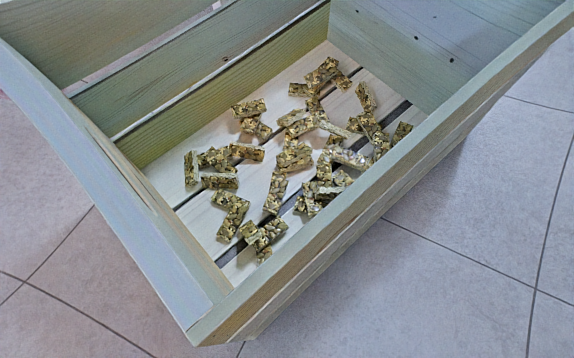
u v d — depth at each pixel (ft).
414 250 1.558
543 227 1.594
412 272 1.517
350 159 1.656
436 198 1.664
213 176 1.626
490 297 1.468
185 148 1.789
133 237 0.681
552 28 0.893
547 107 1.871
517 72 1.224
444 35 1.466
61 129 0.796
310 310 1.458
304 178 1.697
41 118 0.810
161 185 1.700
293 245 0.665
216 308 0.620
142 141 1.602
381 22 1.681
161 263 0.657
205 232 1.589
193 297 0.629
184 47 1.395
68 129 0.796
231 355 1.394
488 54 1.377
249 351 1.399
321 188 1.508
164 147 1.740
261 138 1.791
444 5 1.387
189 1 1.270
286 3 1.632
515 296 1.470
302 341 1.409
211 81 1.643
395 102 1.884
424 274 1.512
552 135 1.798
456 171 1.724
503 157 1.751
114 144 1.469
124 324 1.456
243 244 1.588
